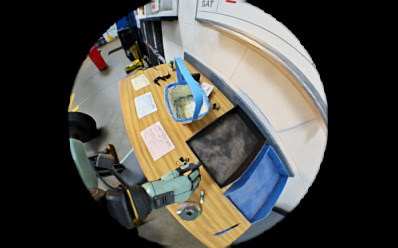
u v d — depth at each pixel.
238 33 0.208
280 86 0.225
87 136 0.789
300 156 0.229
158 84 0.440
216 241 0.159
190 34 0.419
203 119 0.398
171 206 0.223
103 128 1.049
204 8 0.212
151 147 0.306
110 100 1.299
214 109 0.433
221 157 0.330
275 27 0.111
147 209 0.078
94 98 1.240
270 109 0.307
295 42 0.096
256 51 0.225
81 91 1.232
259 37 0.173
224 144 0.357
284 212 0.363
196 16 0.275
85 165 0.173
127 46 1.486
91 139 0.884
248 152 0.355
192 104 0.412
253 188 0.282
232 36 0.254
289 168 0.276
